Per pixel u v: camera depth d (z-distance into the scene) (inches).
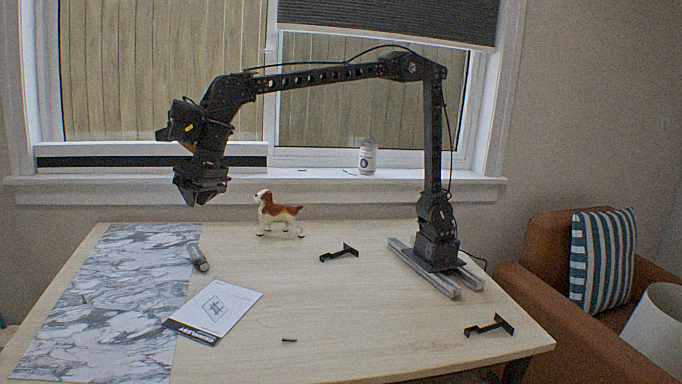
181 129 26.61
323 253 45.52
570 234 55.86
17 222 46.89
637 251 79.46
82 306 30.89
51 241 49.07
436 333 32.81
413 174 59.01
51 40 44.75
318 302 36.16
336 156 58.96
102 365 24.93
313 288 38.36
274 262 42.58
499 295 39.07
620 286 53.39
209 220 53.82
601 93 62.33
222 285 37.11
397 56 32.19
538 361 48.54
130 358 26.20
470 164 64.53
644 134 68.24
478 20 54.15
